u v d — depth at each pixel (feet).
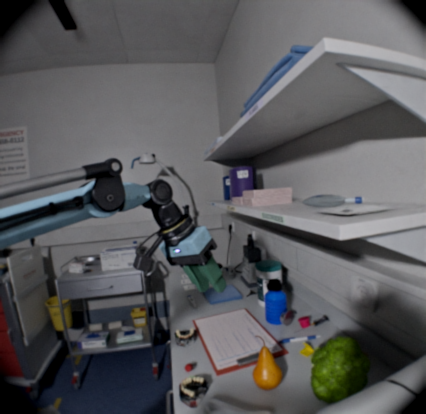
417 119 1.532
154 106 6.987
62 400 4.791
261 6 3.671
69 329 6.803
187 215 1.527
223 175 7.466
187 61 7.007
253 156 4.743
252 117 2.079
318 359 1.617
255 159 4.711
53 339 5.975
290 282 3.595
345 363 1.508
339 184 2.453
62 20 4.258
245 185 3.754
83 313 6.797
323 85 1.448
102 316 6.912
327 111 2.017
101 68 6.621
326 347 1.678
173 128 7.129
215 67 7.189
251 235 4.611
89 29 4.972
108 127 6.763
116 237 6.773
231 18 5.184
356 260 2.145
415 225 1.194
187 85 7.142
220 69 6.641
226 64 6.016
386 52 1.110
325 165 2.648
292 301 3.273
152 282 7.238
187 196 7.315
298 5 2.696
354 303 2.016
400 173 1.733
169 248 1.461
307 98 1.678
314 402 1.603
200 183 7.373
